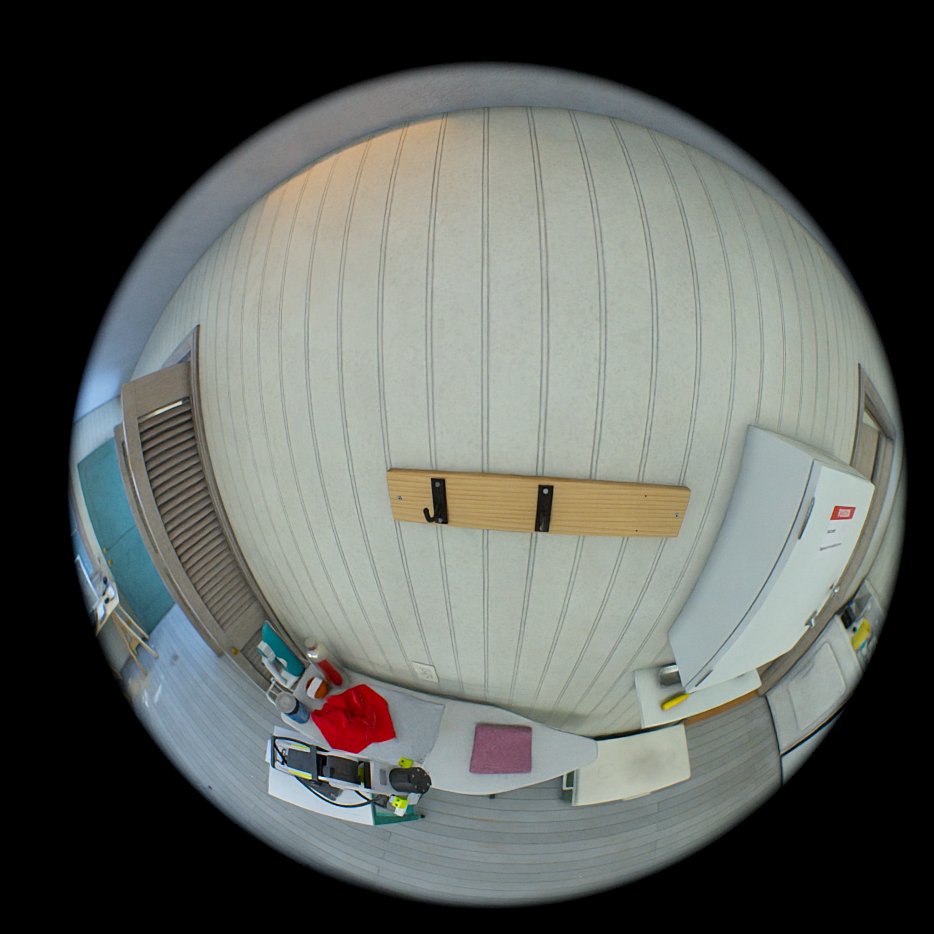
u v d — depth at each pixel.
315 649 0.634
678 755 0.591
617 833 0.356
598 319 0.313
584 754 0.517
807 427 0.270
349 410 0.419
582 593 0.499
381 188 0.240
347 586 0.603
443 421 0.406
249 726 0.758
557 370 0.352
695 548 0.425
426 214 0.269
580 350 0.336
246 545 0.655
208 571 0.577
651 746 0.709
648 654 0.569
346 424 0.430
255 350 0.390
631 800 0.567
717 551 0.400
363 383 0.397
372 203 0.256
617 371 0.338
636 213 0.218
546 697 0.710
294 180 0.194
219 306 0.342
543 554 0.473
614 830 0.387
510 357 0.355
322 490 0.494
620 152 0.148
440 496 0.432
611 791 0.537
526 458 0.410
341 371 0.393
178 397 0.404
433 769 0.488
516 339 0.343
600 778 0.625
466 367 0.369
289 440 0.461
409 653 0.687
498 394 0.378
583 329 0.323
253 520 0.590
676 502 0.379
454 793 0.778
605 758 0.726
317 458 0.466
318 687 0.663
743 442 0.330
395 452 0.437
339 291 0.334
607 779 0.609
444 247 0.295
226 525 0.624
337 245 0.295
